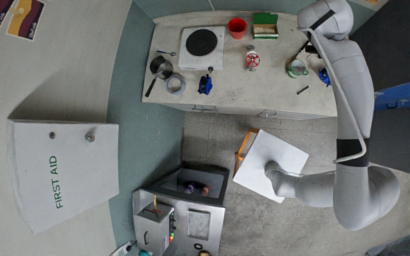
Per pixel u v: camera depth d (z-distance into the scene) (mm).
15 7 148
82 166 408
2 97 193
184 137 1815
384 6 312
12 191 210
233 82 818
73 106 477
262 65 786
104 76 625
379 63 468
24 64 248
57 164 313
